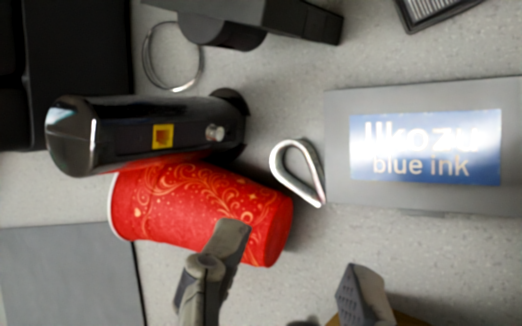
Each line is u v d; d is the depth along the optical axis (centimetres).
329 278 30.4
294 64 30.2
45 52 31.2
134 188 29.7
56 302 47.2
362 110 26.2
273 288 33.0
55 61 31.9
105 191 41.9
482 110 22.9
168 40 35.9
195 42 23.1
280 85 30.9
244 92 32.5
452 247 26.0
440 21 25.1
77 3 33.2
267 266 28.7
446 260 26.3
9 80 42.8
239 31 23.4
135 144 24.0
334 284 30.3
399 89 24.9
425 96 24.3
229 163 33.9
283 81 30.7
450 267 26.2
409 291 27.6
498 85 22.4
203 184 29.1
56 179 45.7
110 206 29.9
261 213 27.5
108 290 42.5
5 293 52.5
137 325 40.8
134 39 37.9
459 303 26.2
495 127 22.6
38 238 47.8
